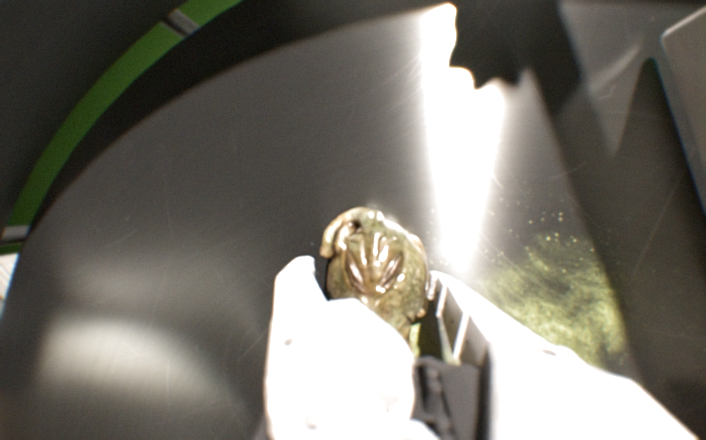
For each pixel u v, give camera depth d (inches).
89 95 32.84
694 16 3.38
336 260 4.26
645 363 4.58
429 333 5.17
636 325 4.53
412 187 4.88
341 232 4.50
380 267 3.76
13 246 38.07
